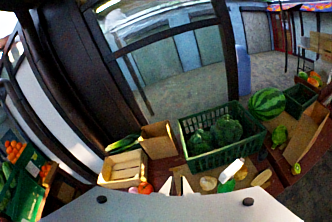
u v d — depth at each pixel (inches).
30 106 27.55
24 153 31.36
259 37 145.03
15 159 25.01
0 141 64.25
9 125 89.88
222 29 20.11
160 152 26.70
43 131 33.47
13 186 15.77
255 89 86.49
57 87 21.75
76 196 55.74
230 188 13.79
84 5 15.33
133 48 22.31
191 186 20.03
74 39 19.87
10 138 88.41
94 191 2.20
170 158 27.35
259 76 100.23
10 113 27.06
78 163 45.19
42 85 23.51
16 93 21.26
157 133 29.99
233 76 25.91
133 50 22.55
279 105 17.95
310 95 18.04
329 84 11.55
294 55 109.22
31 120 26.96
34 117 29.44
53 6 13.24
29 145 36.03
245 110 21.86
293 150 12.16
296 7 51.46
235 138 20.83
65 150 39.80
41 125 31.72
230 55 22.99
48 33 17.13
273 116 18.93
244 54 67.18
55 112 30.31
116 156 29.29
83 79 25.72
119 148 31.35
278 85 77.37
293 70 83.43
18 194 15.69
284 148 15.54
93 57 22.03
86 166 47.95
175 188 20.79
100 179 24.00
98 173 52.17
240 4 116.76
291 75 78.95
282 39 120.32
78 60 22.87
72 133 35.71
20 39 13.62
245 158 19.93
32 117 29.37
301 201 16.93
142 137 26.45
